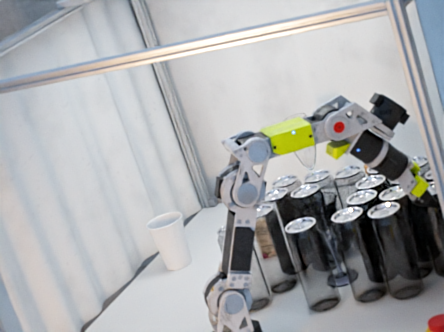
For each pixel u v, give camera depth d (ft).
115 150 8.726
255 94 9.099
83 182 8.334
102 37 8.776
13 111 7.742
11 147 7.707
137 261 8.830
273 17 8.753
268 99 9.088
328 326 6.979
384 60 8.476
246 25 8.876
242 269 6.648
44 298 7.827
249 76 9.048
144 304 8.159
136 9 9.078
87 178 8.369
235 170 6.553
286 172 9.311
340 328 6.907
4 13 10.462
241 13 8.846
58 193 8.082
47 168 7.994
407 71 5.315
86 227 8.334
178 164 9.435
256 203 6.586
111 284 8.508
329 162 9.033
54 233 7.984
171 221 8.663
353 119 6.572
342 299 7.253
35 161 7.871
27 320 7.590
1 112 7.662
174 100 9.336
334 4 8.489
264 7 8.756
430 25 5.389
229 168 6.620
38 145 7.939
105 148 8.664
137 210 8.883
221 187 6.558
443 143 8.626
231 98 9.181
